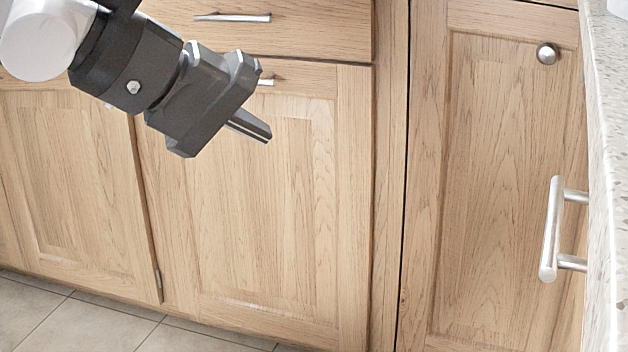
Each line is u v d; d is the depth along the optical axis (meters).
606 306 0.143
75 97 1.257
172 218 1.321
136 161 1.287
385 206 1.123
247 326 1.404
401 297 1.217
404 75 0.974
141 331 1.593
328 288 1.260
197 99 0.579
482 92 0.935
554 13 0.812
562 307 1.011
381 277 1.211
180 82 0.558
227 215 1.258
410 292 1.202
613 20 0.401
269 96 1.082
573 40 0.822
